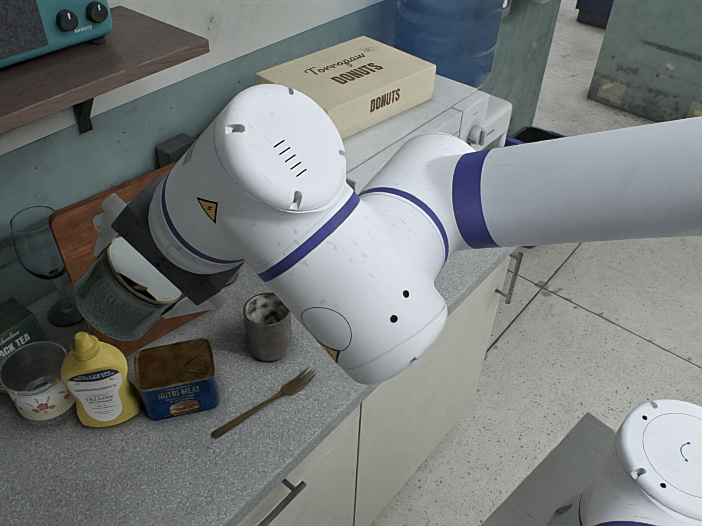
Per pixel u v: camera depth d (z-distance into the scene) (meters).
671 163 0.415
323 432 1.001
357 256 0.445
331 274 0.441
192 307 0.660
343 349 0.466
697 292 2.592
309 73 1.193
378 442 1.381
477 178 0.503
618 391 2.189
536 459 1.976
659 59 3.543
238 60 1.333
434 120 1.222
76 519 0.864
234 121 0.406
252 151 0.405
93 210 0.896
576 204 0.457
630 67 3.676
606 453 0.734
